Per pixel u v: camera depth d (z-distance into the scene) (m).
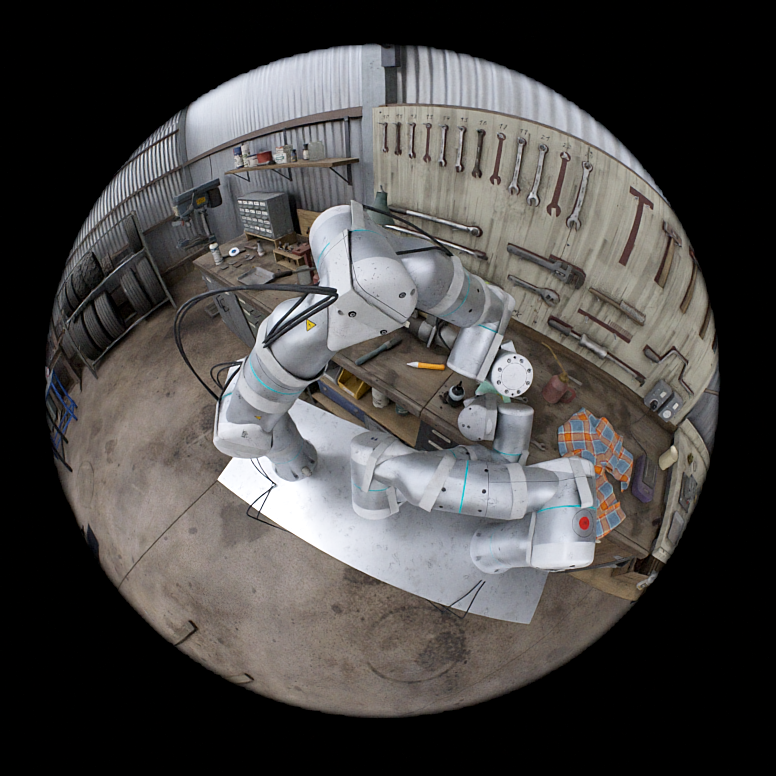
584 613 0.973
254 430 0.439
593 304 0.880
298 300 0.296
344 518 0.729
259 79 0.907
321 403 1.951
